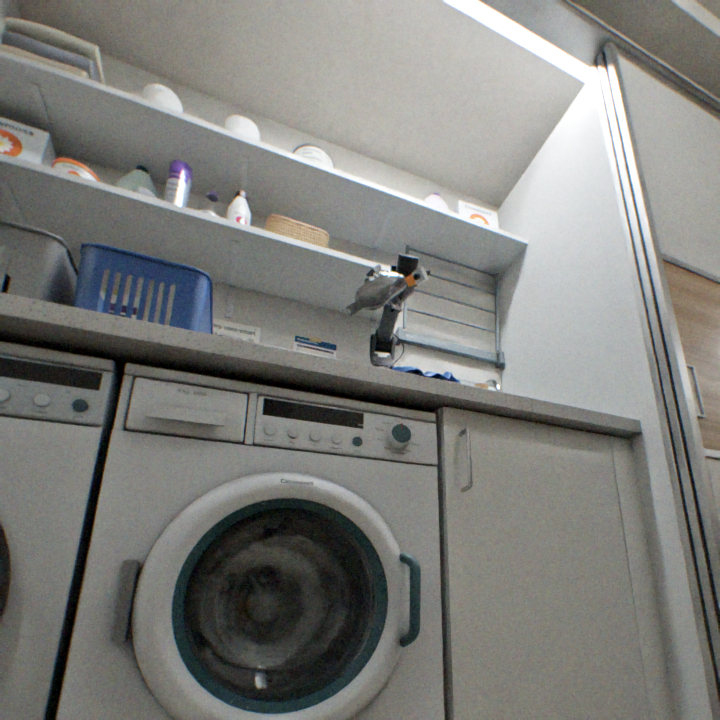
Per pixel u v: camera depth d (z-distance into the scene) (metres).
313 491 0.798
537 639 0.949
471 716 0.844
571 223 1.580
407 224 1.712
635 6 1.388
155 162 1.448
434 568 0.903
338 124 1.820
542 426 1.123
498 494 1.011
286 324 1.572
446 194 2.096
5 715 0.589
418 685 0.825
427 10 1.477
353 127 1.833
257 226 1.633
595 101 1.525
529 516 1.029
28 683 0.607
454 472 0.979
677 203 1.323
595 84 1.468
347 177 1.521
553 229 1.674
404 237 1.773
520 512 1.022
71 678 0.627
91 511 0.722
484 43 1.568
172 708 0.633
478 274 1.982
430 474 0.959
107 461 0.719
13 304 0.686
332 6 1.461
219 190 1.551
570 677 0.956
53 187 1.155
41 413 0.697
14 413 0.683
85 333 0.728
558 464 1.110
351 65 1.622
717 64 1.543
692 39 1.473
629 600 1.083
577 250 1.536
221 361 0.821
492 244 1.817
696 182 1.415
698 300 1.216
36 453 0.683
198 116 1.659
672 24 1.433
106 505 0.702
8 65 1.172
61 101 1.266
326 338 1.622
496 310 1.924
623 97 1.356
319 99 1.729
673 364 1.092
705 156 1.499
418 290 1.780
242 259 1.411
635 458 1.227
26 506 0.660
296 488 0.787
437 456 0.977
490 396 1.028
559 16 1.369
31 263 0.774
